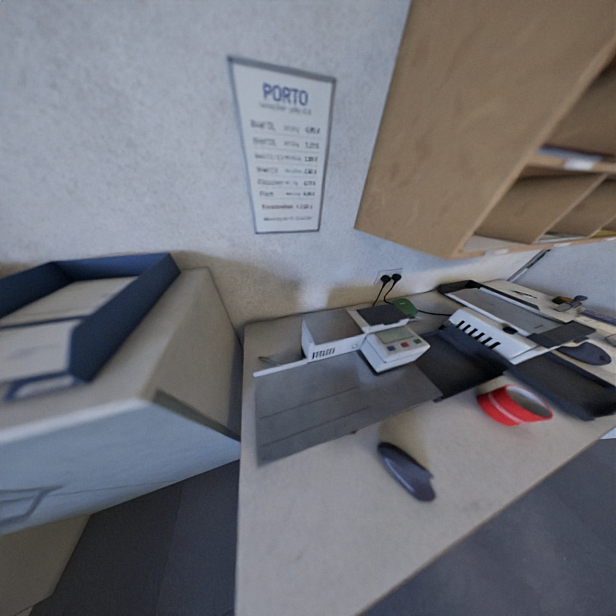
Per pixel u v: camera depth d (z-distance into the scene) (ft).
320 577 0.777
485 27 0.656
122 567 1.962
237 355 2.173
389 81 1.088
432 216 0.962
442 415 1.359
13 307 0.912
